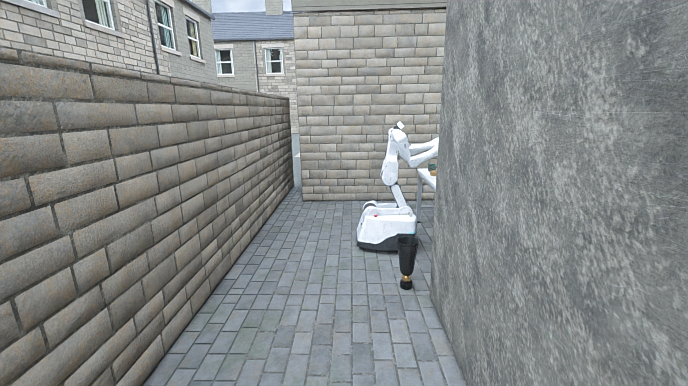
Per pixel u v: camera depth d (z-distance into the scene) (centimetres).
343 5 439.5
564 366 91.8
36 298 116.6
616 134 73.0
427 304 240.7
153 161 185.3
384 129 483.8
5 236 106.6
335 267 299.2
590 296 81.4
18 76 111.3
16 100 110.9
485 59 143.4
